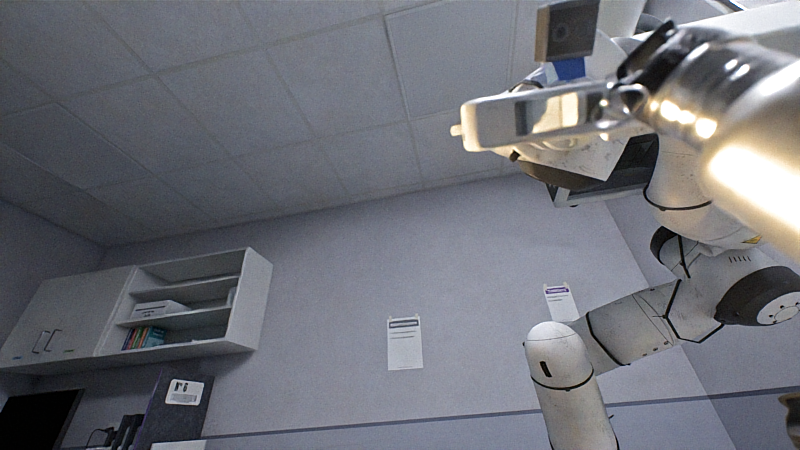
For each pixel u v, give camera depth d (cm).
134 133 184.1
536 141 22.1
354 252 229.2
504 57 159.6
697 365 149.5
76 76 153.9
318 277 224.1
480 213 225.0
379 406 172.0
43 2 127.8
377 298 206.2
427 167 225.2
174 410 159.8
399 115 185.9
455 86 171.6
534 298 185.8
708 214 42.3
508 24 146.3
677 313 55.6
